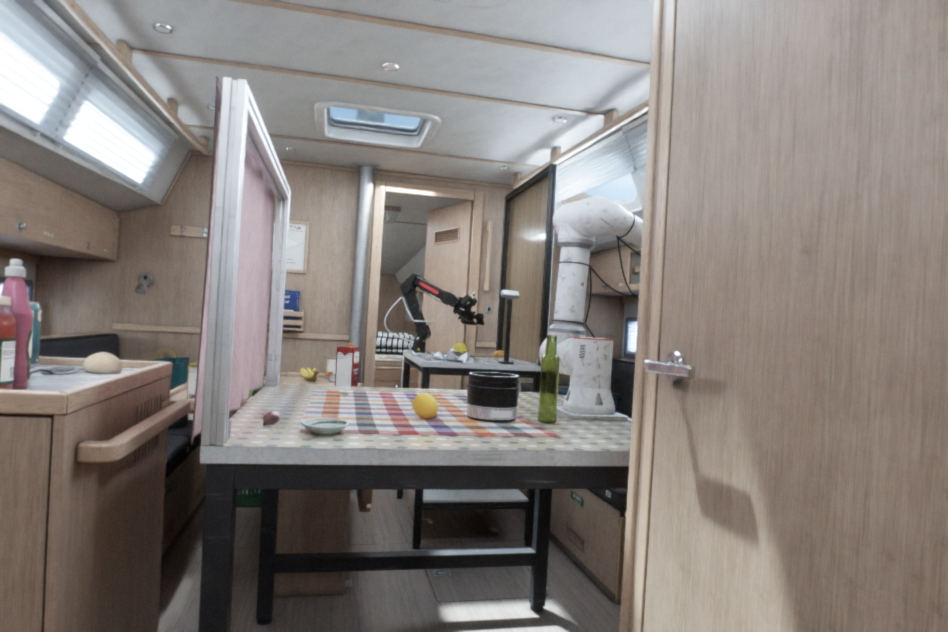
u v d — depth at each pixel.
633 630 1.048
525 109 2.595
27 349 1.045
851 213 0.653
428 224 4.453
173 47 2.152
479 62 2.149
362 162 3.649
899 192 0.597
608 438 1.416
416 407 1.524
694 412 0.917
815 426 0.686
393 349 5.616
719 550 0.839
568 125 2.769
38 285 3.394
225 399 1.108
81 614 1.005
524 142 3.067
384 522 3.163
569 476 1.263
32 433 0.897
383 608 2.220
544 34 1.913
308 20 1.904
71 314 3.434
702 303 0.913
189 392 2.207
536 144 3.089
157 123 2.973
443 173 3.812
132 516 1.259
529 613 2.246
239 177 1.112
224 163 1.106
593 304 4.164
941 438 0.541
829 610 0.650
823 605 0.658
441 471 1.205
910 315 0.578
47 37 1.928
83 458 0.951
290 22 1.923
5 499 0.889
